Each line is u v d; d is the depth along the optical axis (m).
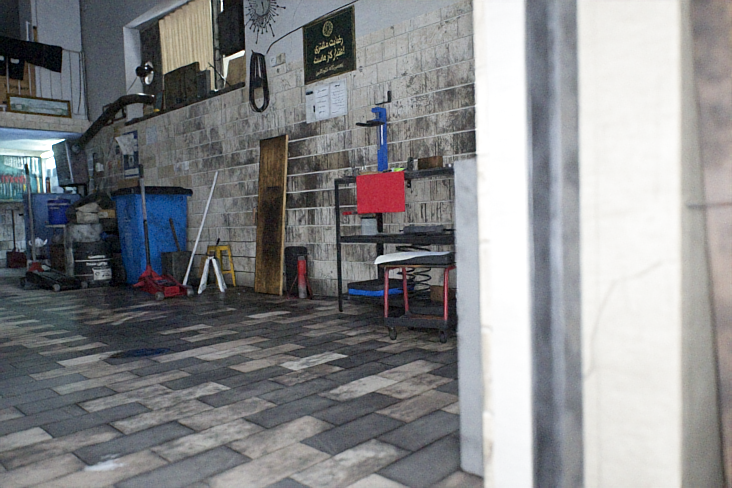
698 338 0.783
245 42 5.057
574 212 0.780
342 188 4.242
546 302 0.814
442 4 3.528
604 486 0.797
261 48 4.893
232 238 5.361
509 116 0.869
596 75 0.772
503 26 0.867
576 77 0.779
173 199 5.630
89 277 5.599
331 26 4.215
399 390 1.970
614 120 0.759
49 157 9.052
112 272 5.794
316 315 3.560
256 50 4.947
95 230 6.044
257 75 4.837
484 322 0.923
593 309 0.794
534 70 0.780
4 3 7.926
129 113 6.923
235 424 1.691
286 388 2.036
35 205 7.615
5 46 6.968
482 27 0.893
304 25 4.417
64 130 7.417
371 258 4.069
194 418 1.754
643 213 0.739
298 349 2.642
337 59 4.190
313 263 4.534
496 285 0.903
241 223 5.237
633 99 0.740
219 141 5.424
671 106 0.709
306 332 3.034
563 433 0.763
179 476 1.355
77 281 5.489
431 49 3.584
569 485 0.778
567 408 0.771
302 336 2.933
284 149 4.584
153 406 1.882
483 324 0.924
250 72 4.816
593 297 0.793
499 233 0.893
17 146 8.655
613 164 0.763
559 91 0.742
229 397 1.953
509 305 0.888
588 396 0.806
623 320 0.765
